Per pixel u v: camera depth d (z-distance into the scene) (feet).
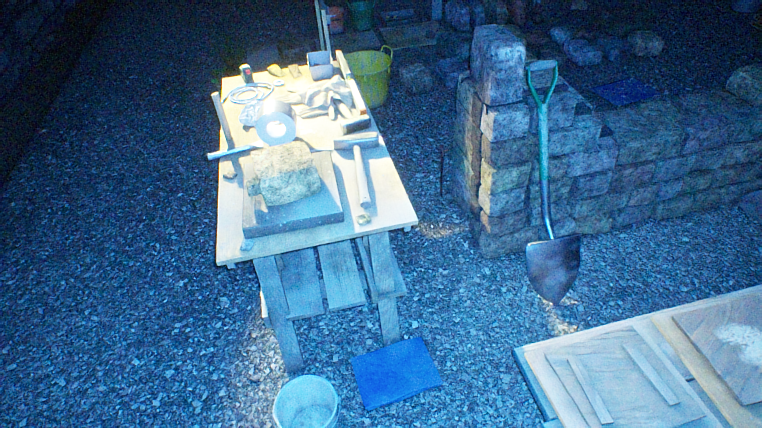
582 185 7.082
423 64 12.936
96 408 6.016
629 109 8.382
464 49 12.607
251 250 4.536
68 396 6.166
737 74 8.380
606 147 6.842
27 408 6.072
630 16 13.251
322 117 6.318
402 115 10.967
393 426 5.656
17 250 8.278
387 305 6.055
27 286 7.632
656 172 7.320
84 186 9.573
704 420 3.965
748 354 4.312
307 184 4.753
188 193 9.219
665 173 7.382
